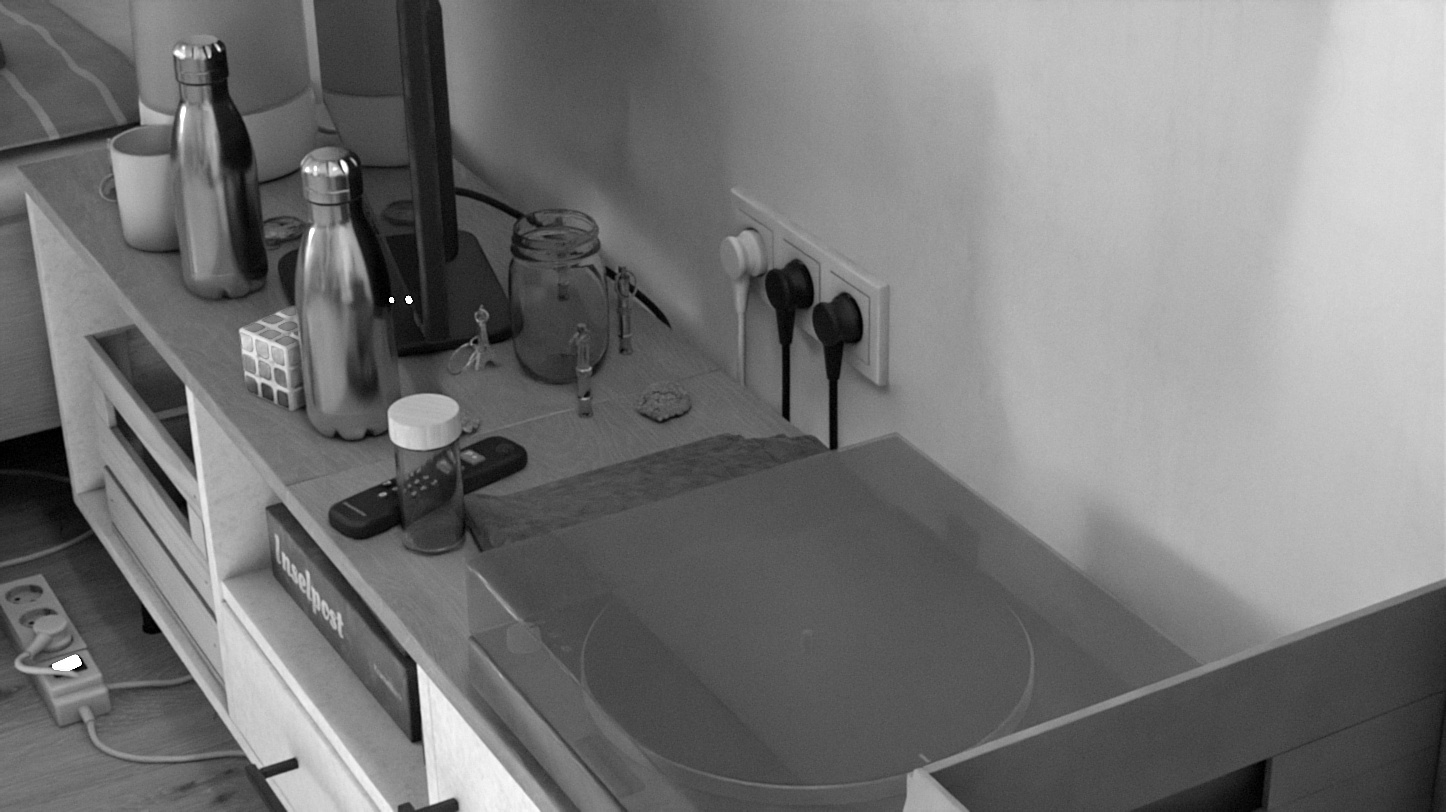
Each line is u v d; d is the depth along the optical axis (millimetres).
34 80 2703
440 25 1897
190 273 2189
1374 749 1361
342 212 1887
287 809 2167
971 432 1815
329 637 2091
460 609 1747
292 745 2097
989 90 1685
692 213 2129
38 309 2640
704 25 2025
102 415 2482
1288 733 1319
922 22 1738
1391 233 1372
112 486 2522
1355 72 1365
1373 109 1360
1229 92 1464
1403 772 1382
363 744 1970
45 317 2559
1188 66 1492
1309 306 1448
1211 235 1512
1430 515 1400
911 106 1777
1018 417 1754
